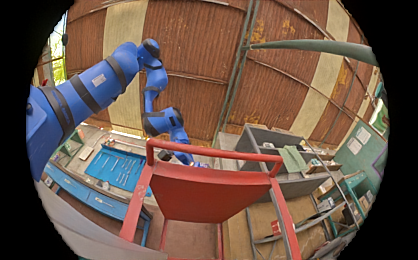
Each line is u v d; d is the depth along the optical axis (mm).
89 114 192
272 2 1027
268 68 1658
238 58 1532
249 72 1721
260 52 1528
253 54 1561
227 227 843
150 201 1258
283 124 2263
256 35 1381
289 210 981
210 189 316
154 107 2045
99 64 193
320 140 2582
